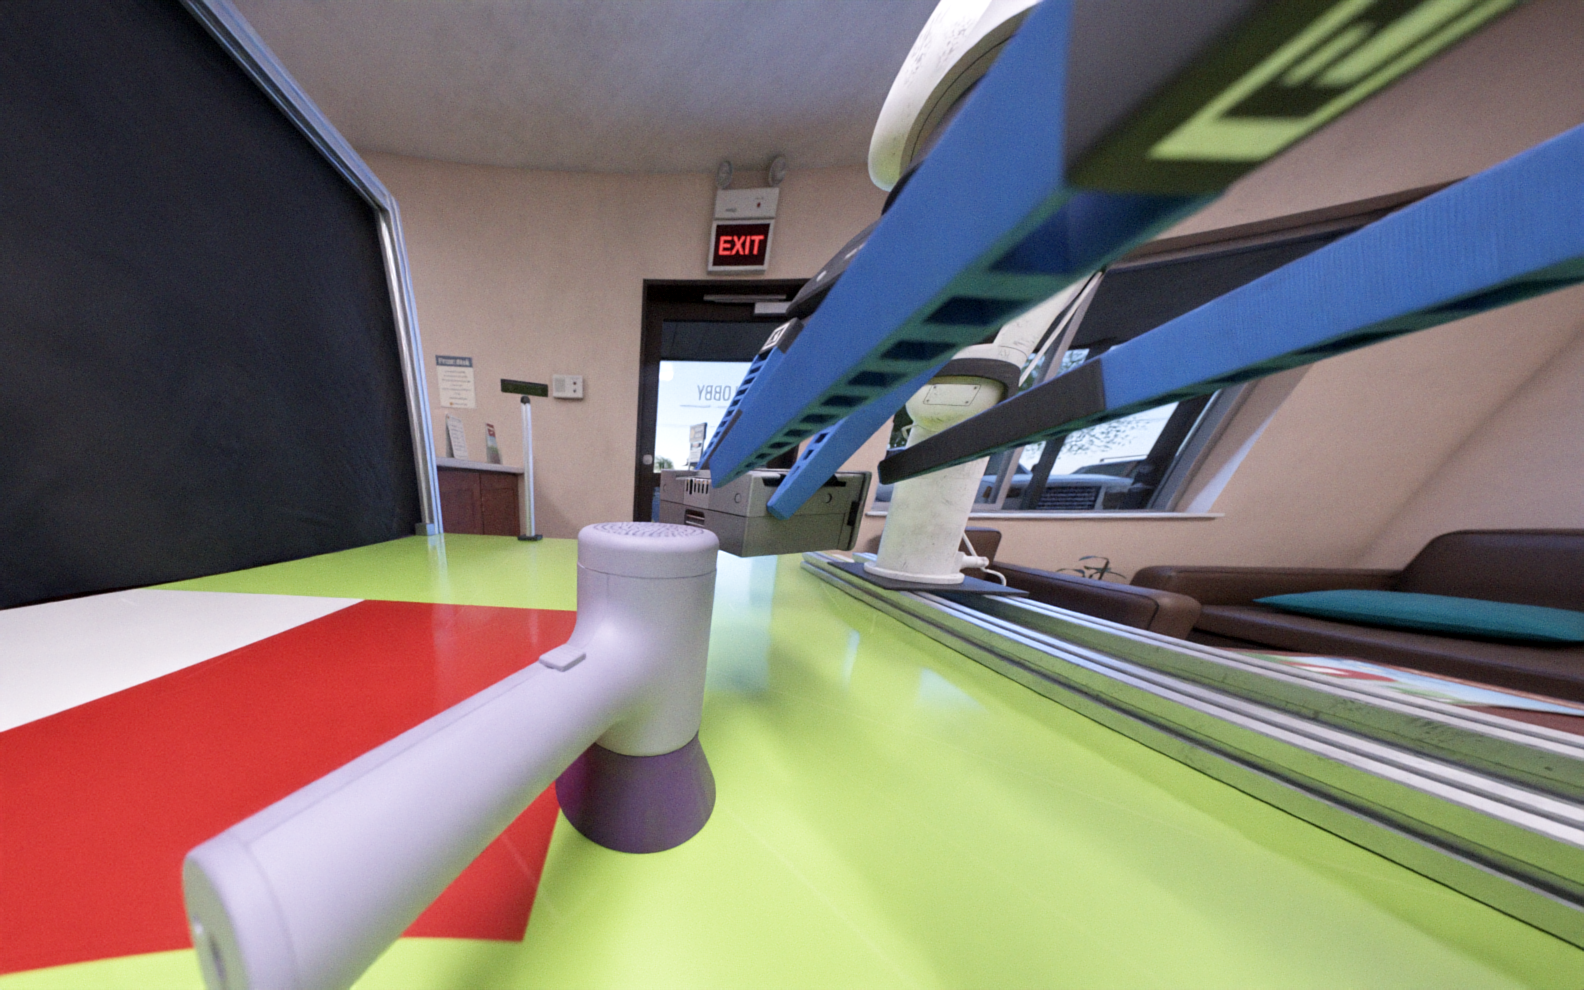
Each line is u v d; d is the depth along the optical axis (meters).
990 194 0.059
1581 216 0.098
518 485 2.404
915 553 0.579
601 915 0.161
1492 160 1.992
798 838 0.199
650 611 0.165
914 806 0.224
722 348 4.166
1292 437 2.223
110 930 0.167
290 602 0.516
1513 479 2.153
